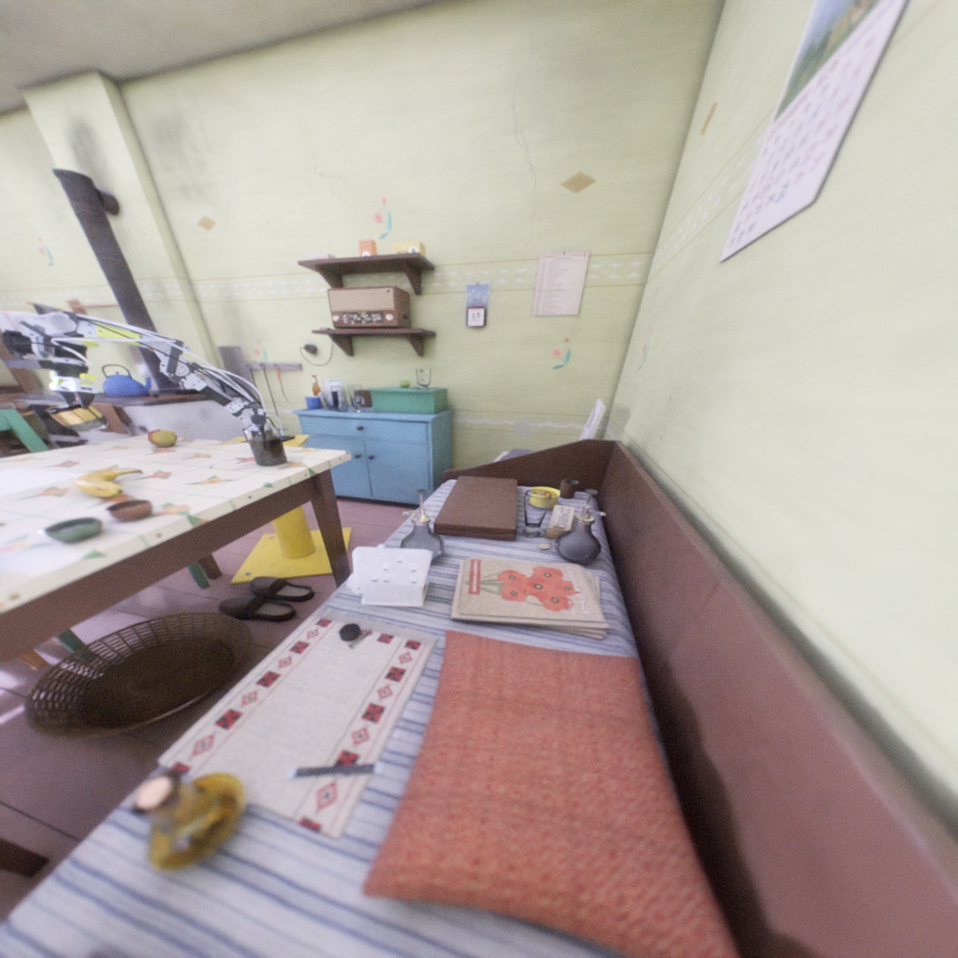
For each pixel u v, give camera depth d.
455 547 0.901
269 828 0.351
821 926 0.231
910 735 0.243
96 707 0.828
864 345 0.337
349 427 1.771
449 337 1.729
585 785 0.333
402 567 0.646
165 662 0.954
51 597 0.427
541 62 1.167
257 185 1.582
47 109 1.565
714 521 0.556
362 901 0.306
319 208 1.568
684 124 1.161
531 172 1.322
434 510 1.130
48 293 2.213
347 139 1.409
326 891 0.311
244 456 0.858
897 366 0.300
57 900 0.303
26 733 0.773
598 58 1.132
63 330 0.834
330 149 1.441
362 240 1.521
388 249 1.587
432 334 1.691
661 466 0.848
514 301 1.571
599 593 0.715
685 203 1.048
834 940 0.221
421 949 0.280
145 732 0.779
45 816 0.633
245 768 0.401
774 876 0.273
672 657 0.507
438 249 1.537
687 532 0.541
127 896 0.305
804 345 0.420
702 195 0.902
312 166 1.489
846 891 0.219
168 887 0.311
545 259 1.453
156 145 1.598
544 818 0.311
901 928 0.189
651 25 1.070
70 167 1.678
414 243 1.439
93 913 0.296
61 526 0.452
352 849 0.337
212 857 0.330
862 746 0.236
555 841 0.298
